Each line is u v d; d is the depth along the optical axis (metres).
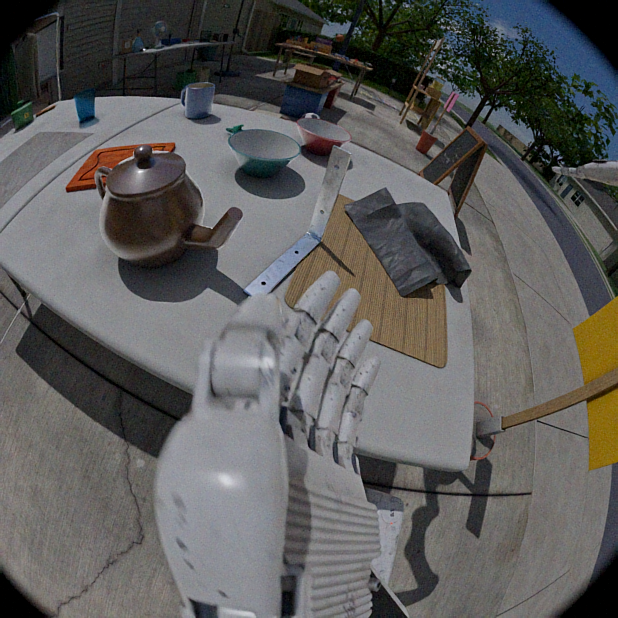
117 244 0.234
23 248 0.251
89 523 0.522
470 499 0.924
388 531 0.501
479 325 1.524
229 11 3.330
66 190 0.323
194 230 0.269
